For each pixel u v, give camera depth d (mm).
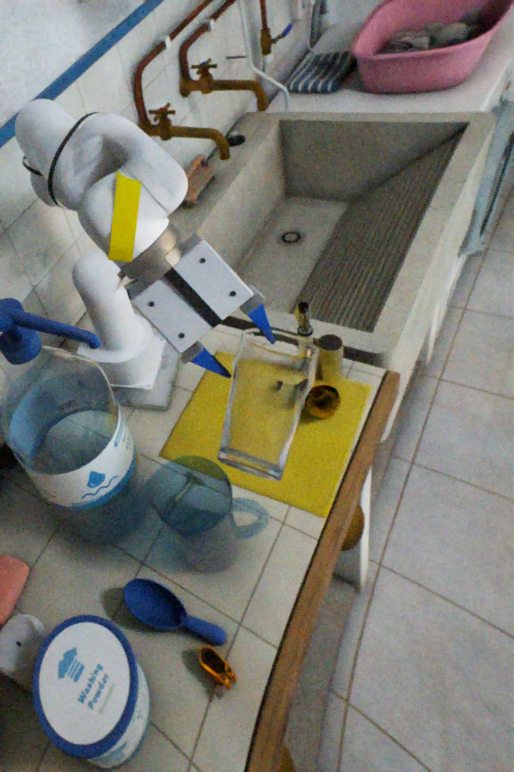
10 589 857
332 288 1324
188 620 757
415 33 1654
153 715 717
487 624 1415
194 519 870
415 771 1305
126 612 807
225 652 738
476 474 1625
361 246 1348
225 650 739
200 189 1433
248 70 1659
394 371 941
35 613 846
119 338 1014
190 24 1365
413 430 1758
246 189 1540
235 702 702
